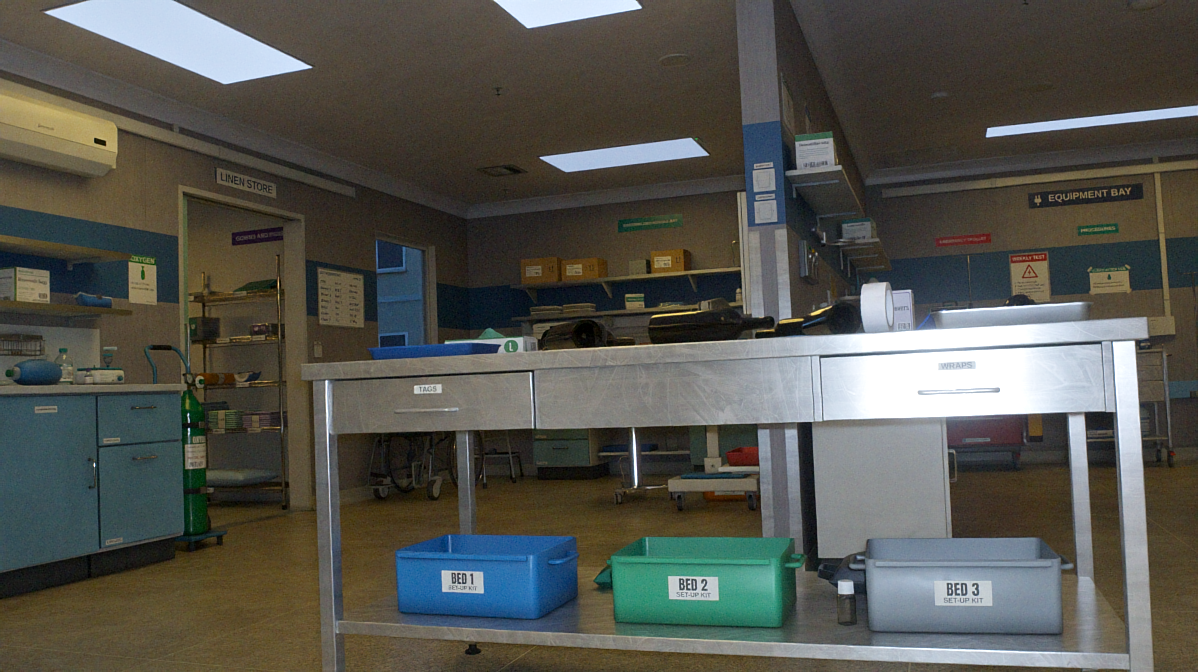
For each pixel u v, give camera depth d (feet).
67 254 15.947
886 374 6.148
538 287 29.797
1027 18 16.182
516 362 6.942
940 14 15.902
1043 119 22.863
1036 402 5.845
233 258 25.766
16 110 14.940
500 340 9.088
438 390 7.208
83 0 13.761
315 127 21.131
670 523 18.258
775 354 6.330
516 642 6.969
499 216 30.800
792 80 13.927
